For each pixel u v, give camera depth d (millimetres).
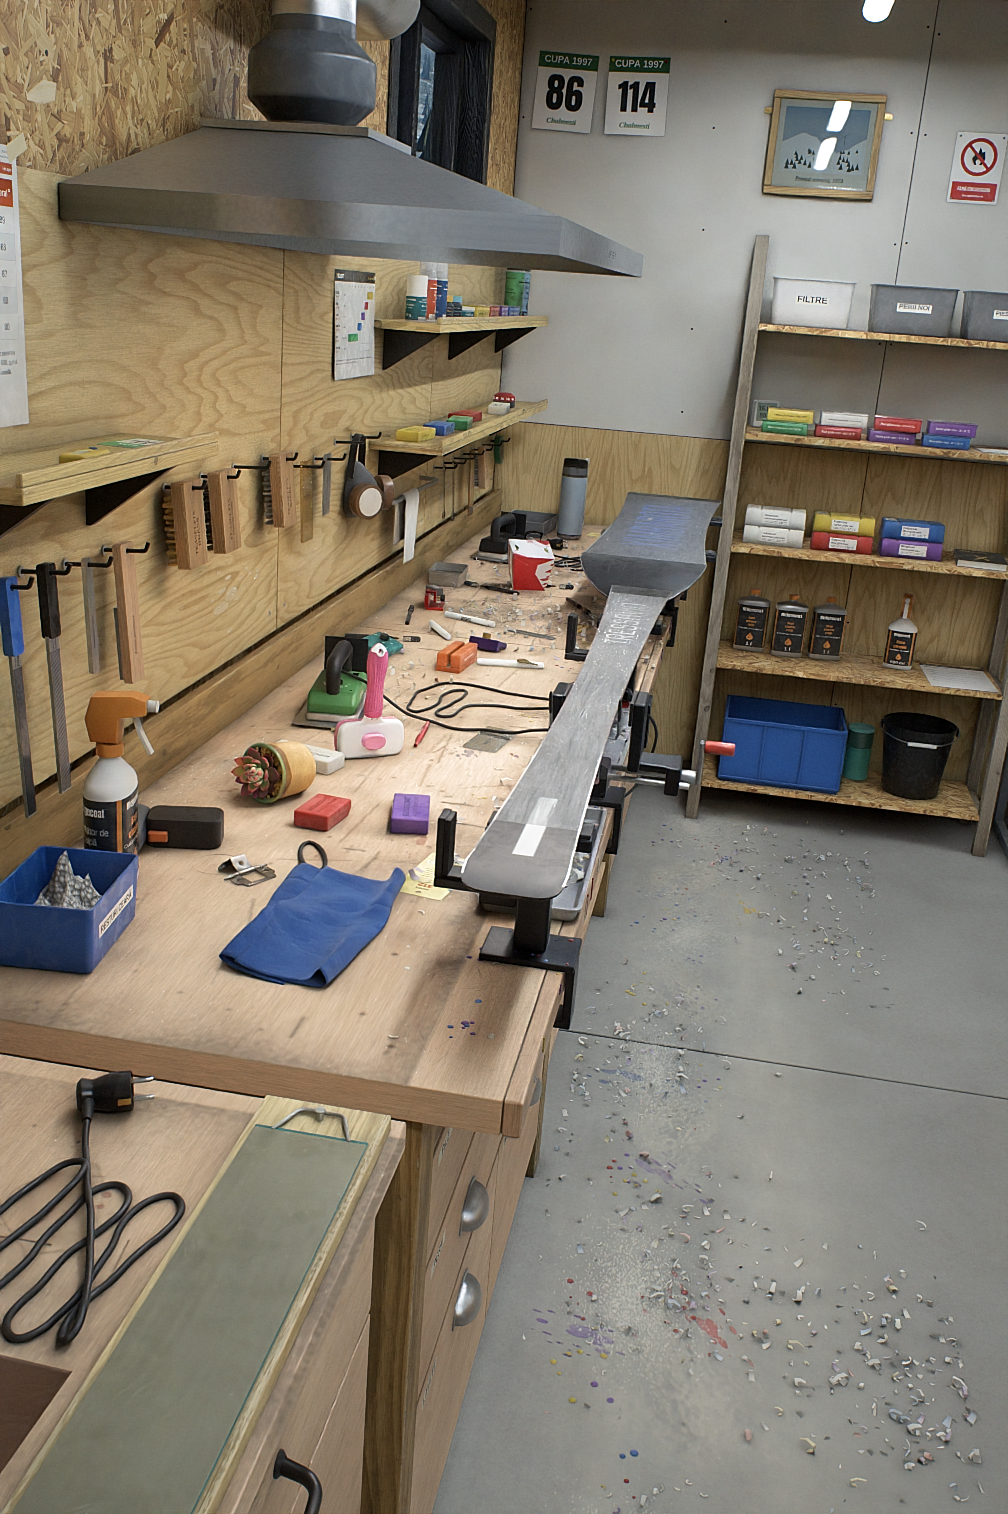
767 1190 2716
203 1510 844
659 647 3124
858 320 4432
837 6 4178
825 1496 2022
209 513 2151
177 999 1466
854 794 4584
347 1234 1125
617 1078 3067
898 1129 2954
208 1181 1177
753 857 4365
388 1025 1447
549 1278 2427
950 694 4738
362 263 2868
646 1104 2976
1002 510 4528
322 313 2650
